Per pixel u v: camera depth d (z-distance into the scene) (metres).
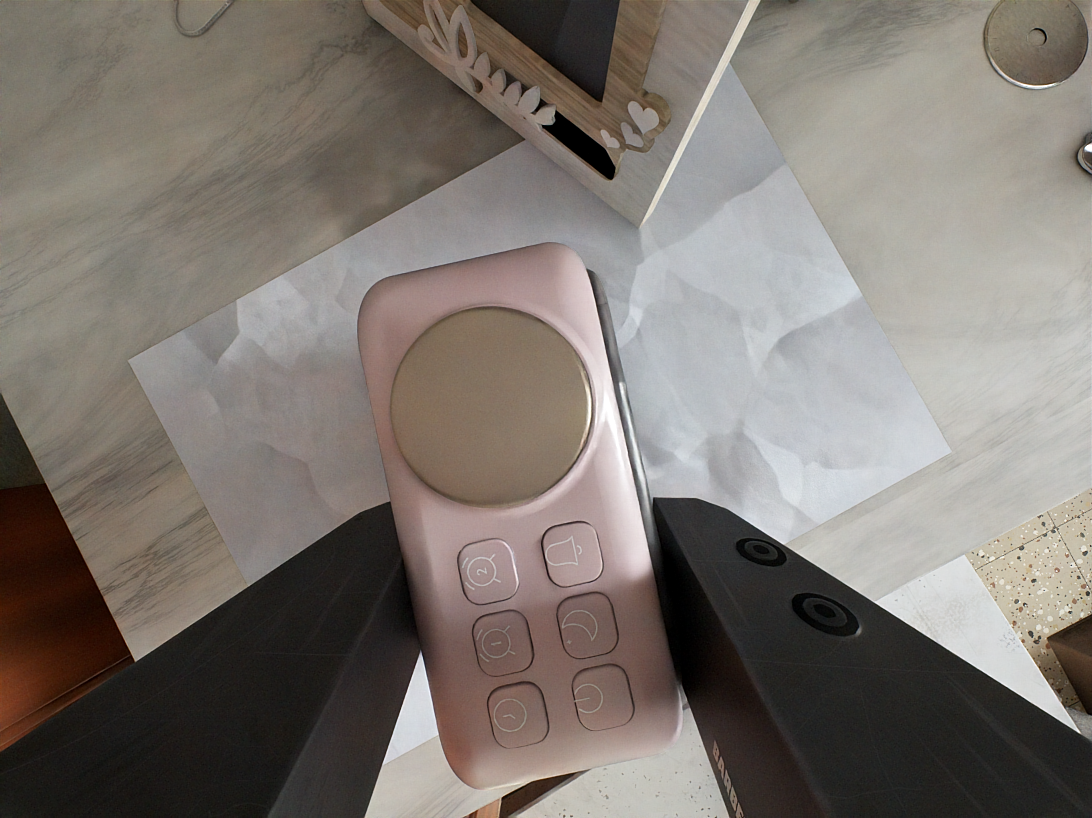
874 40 0.179
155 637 0.178
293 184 0.180
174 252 0.181
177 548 0.179
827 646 0.055
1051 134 0.177
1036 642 1.001
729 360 0.176
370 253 0.179
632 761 0.245
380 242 0.179
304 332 0.179
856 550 0.175
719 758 0.060
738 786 0.054
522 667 0.070
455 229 0.179
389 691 0.067
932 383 0.176
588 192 0.178
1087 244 0.176
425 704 0.176
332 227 0.180
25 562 0.205
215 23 0.182
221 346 0.179
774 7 0.179
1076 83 0.177
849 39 0.179
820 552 0.176
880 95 0.178
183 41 0.182
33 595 0.205
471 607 0.070
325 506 0.177
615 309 0.177
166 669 0.052
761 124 0.178
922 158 0.178
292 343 0.179
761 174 0.177
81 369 0.180
